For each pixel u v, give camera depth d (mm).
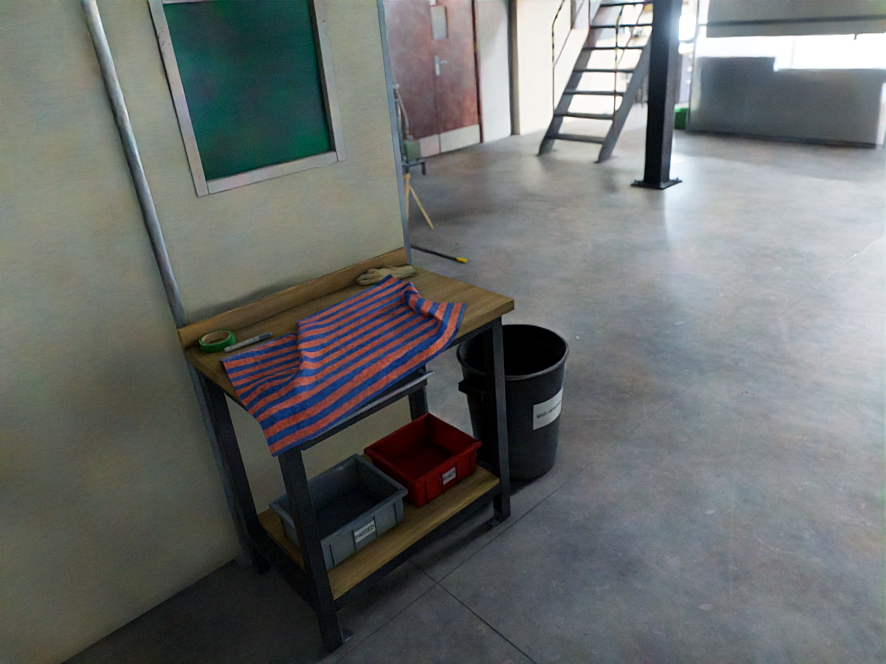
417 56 7462
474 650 1886
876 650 1782
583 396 3016
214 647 1969
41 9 1484
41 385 1708
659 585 2035
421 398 2501
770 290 3852
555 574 2108
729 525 2233
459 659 1864
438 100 7845
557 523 2309
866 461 2461
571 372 3214
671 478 2468
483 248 4917
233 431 1980
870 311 3517
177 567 2143
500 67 8335
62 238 1644
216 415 1925
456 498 2173
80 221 1661
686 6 9950
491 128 8532
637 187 6043
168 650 1973
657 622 1918
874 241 4394
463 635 1934
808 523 2211
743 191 5655
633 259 4468
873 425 2649
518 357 2665
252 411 1533
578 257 4588
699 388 2994
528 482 2516
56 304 1677
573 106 9330
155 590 2111
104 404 1832
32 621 1868
